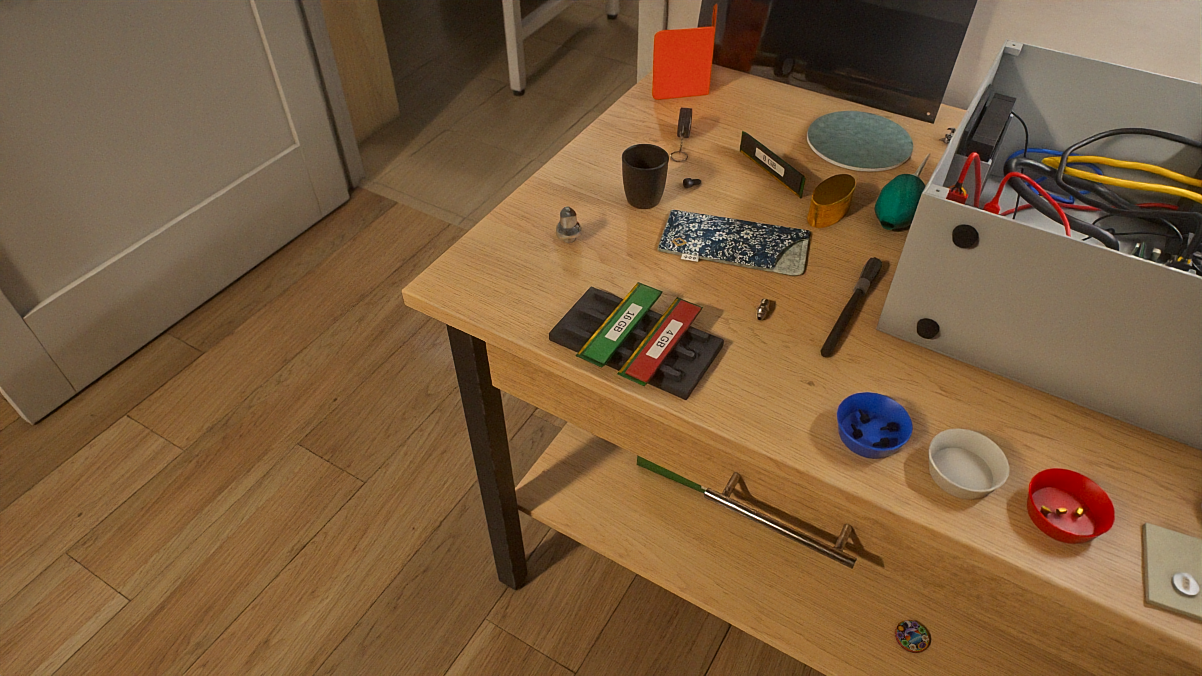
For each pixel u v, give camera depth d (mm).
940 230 783
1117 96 963
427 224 2224
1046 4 1104
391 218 2243
